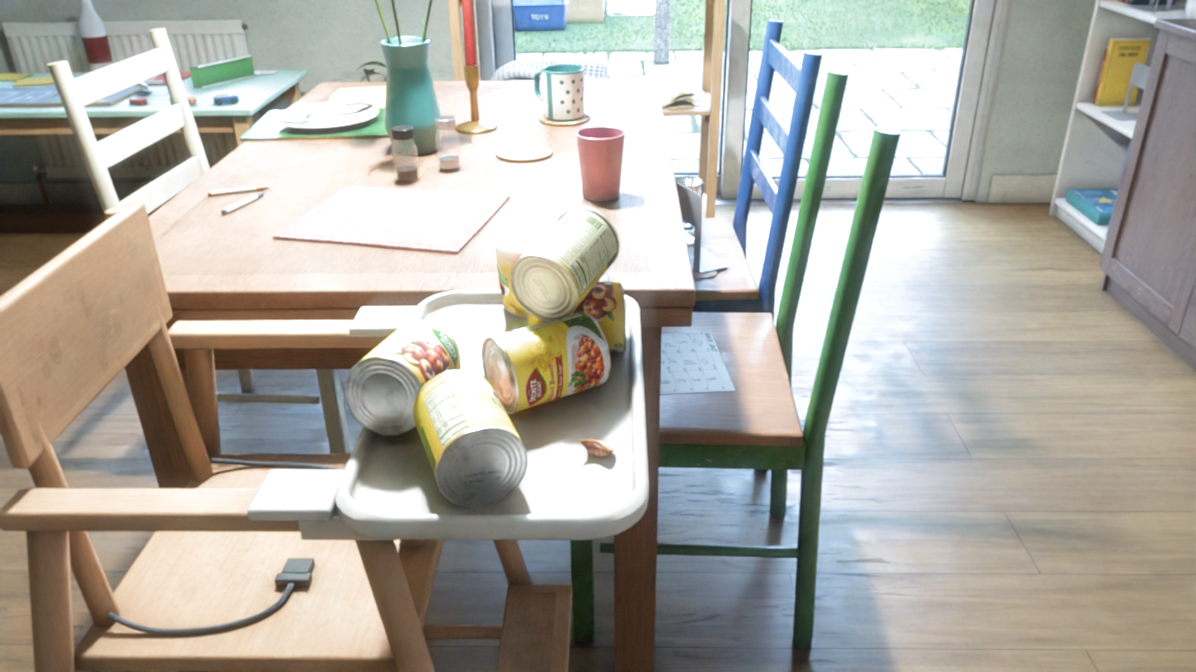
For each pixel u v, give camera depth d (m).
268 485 0.790
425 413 0.788
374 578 0.803
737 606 1.703
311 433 2.237
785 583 1.754
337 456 1.165
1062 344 2.577
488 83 2.176
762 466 1.445
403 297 1.149
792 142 1.728
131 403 2.374
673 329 1.702
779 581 1.759
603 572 1.789
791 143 1.730
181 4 3.338
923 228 3.378
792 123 1.718
